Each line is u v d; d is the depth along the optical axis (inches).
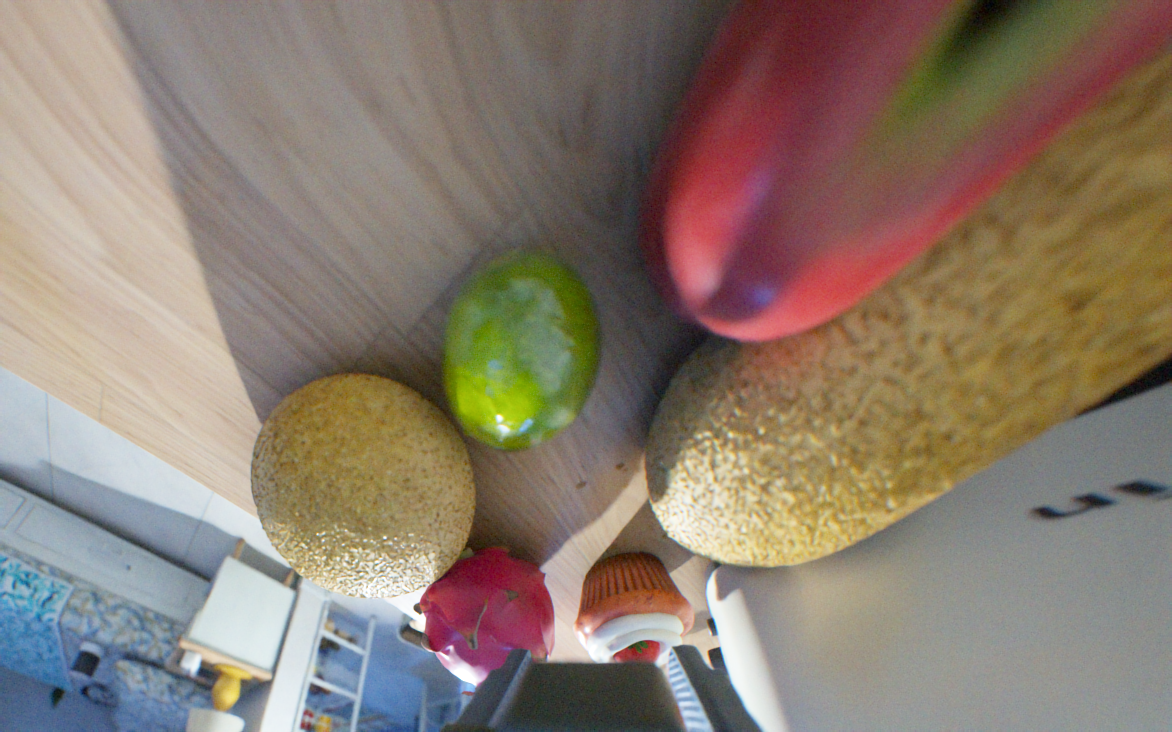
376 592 7.87
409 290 4.77
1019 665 3.67
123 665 56.07
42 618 49.07
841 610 5.30
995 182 2.07
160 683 59.45
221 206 3.93
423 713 96.13
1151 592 3.41
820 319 2.64
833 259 2.21
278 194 3.80
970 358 2.71
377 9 2.68
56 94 3.24
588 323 3.64
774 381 3.44
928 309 2.67
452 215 3.86
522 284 3.41
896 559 4.78
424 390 6.16
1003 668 3.73
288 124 3.23
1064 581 3.67
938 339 2.71
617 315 4.55
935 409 2.93
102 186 3.74
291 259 4.52
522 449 5.11
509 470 7.38
